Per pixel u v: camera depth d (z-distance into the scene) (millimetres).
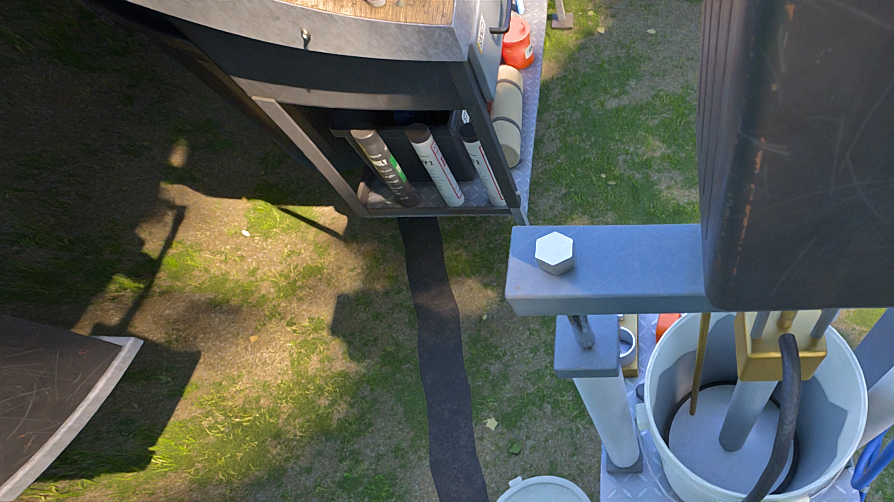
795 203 224
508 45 1586
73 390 962
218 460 1426
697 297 386
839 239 249
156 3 972
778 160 202
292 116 1623
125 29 1475
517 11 1769
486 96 1116
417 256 1701
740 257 260
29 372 932
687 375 888
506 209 1415
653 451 1000
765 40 160
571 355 518
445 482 1407
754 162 203
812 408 841
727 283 284
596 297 383
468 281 1658
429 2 948
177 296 1636
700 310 404
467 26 998
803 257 261
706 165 285
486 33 1090
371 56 981
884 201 225
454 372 1537
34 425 934
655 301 390
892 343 790
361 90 1094
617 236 403
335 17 931
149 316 1607
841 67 166
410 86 1083
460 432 1463
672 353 761
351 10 931
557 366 513
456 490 1399
